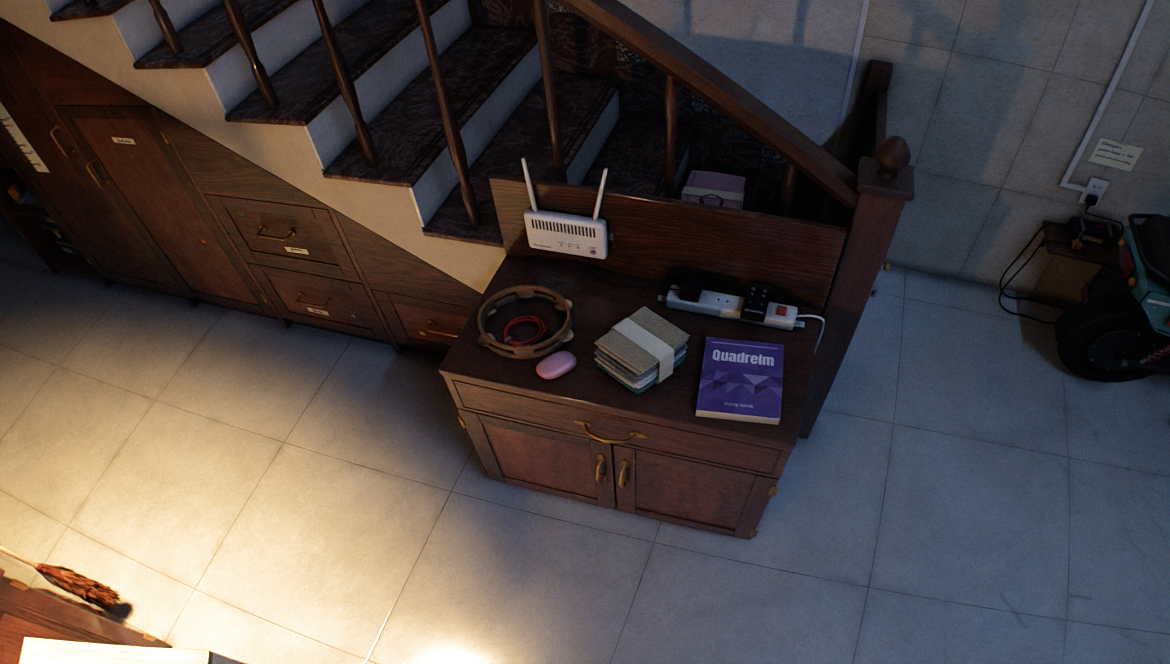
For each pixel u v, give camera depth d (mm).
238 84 1630
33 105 1826
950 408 2136
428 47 1339
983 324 2345
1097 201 1974
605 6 1148
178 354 2514
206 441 2249
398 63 1877
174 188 1993
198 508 2082
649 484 1733
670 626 1775
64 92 1724
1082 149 1843
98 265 2657
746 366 1439
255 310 2516
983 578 1763
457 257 1865
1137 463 1926
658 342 1407
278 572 1933
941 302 2424
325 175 1705
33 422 2344
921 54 1814
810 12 1826
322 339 2508
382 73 1820
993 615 1689
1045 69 1696
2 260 3031
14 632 1209
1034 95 1778
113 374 2473
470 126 1883
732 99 1224
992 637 1649
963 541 1843
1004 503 1903
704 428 1390
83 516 2072
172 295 2724
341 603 1866
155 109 1685
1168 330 1654
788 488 2012
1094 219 2043
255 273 2277
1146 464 1919
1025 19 1599
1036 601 1695
